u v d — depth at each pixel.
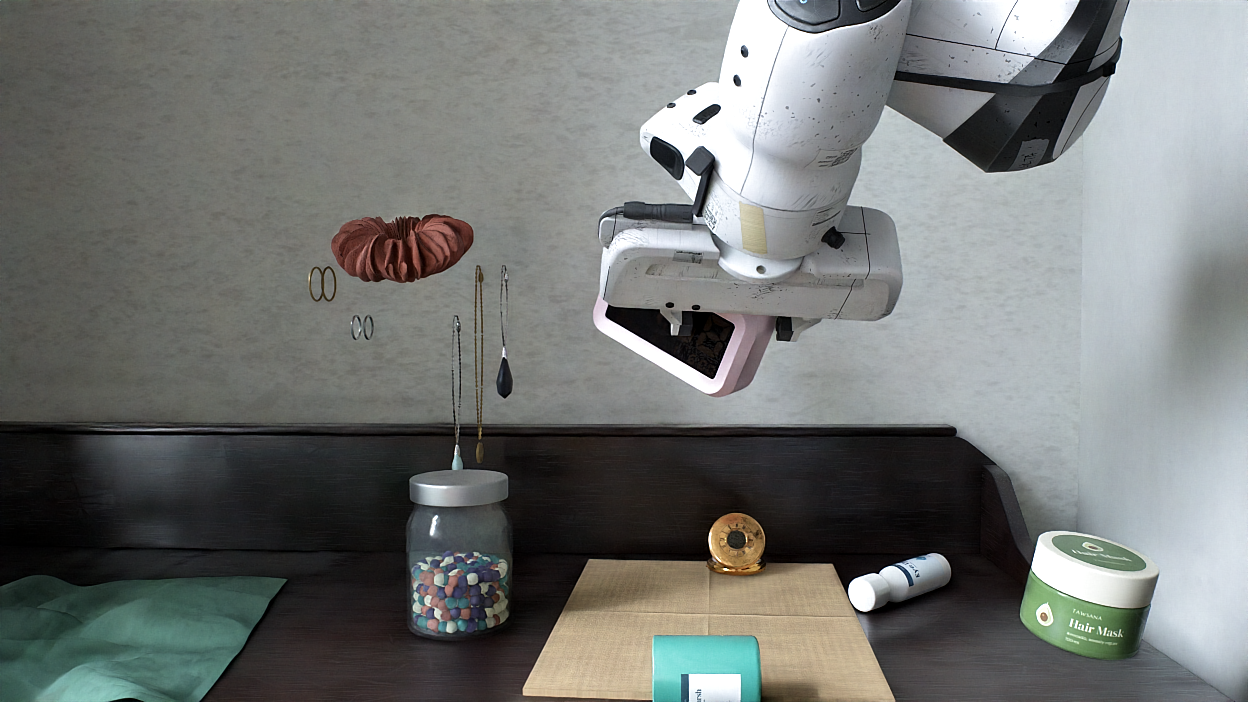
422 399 0.930
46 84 0.929
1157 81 0.763
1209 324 0.693
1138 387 0.798
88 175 0.931
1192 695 0.545
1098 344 0.872
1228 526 0.668
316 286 0.929
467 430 0.879
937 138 0.906
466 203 0.921
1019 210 0.906
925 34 0.501
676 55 0.910
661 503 0.882
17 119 0.931
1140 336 0.795
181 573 0.814
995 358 0.912
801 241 0.562
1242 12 0.647
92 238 0.933
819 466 0.876
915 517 0.876
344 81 0.920
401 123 0.920
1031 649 0.627
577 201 0.918
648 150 0.606
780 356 0.918
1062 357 0.910
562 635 0.650
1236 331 0.659
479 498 0.649
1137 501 0.799
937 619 0.692
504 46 0.914
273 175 0.926
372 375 0.930
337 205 0.925
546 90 0.915
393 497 0.889
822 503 0.878
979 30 0.490
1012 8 0.486
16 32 0.928
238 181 0.927
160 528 0.897
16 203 0.934
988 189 0.906
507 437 0.884
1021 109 0.486
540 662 0.599
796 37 0.446
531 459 0.884
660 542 0.883
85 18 0.925
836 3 0.438
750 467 0.878
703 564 0.833
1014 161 0.514
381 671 0.594
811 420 0.920
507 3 0.912
